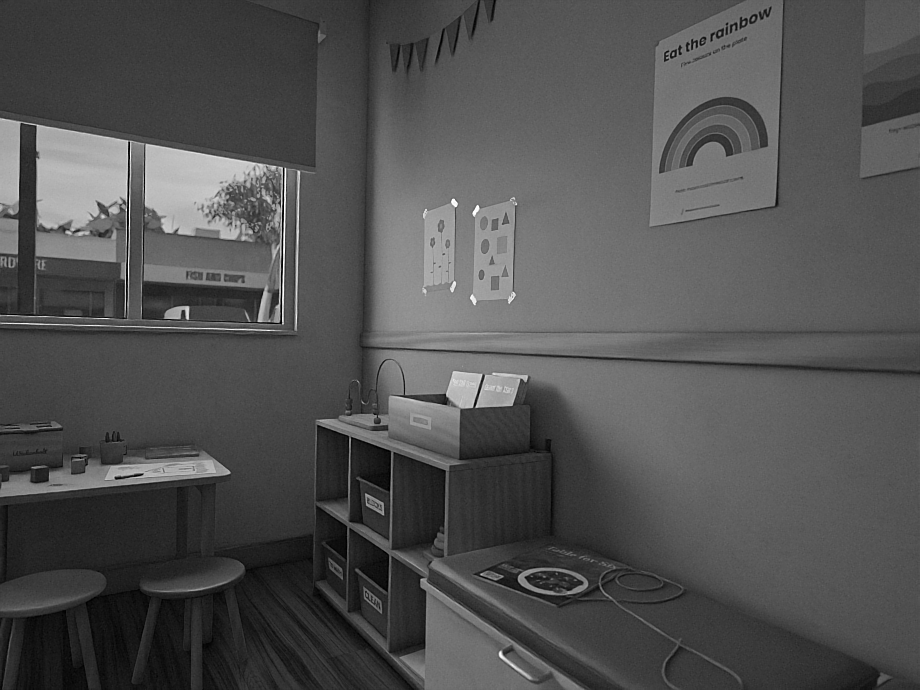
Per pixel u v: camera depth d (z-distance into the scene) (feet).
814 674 2.896
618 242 4.884
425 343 7.331
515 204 5.997
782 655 3.063
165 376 7.550
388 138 8.349
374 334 8.520
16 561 6.763
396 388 8.059
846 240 3.468
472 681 3.900
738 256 4.019
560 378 5.429
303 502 8.545
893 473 3.258
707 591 4.179
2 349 6.658
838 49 3.516
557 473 5.446
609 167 4.974
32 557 6.843
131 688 5.322
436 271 7.230
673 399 4.429
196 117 7.455
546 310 5.596
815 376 3.600
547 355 5.526
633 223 4.759
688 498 4.314
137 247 7.470
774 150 3.819
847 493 3.447
